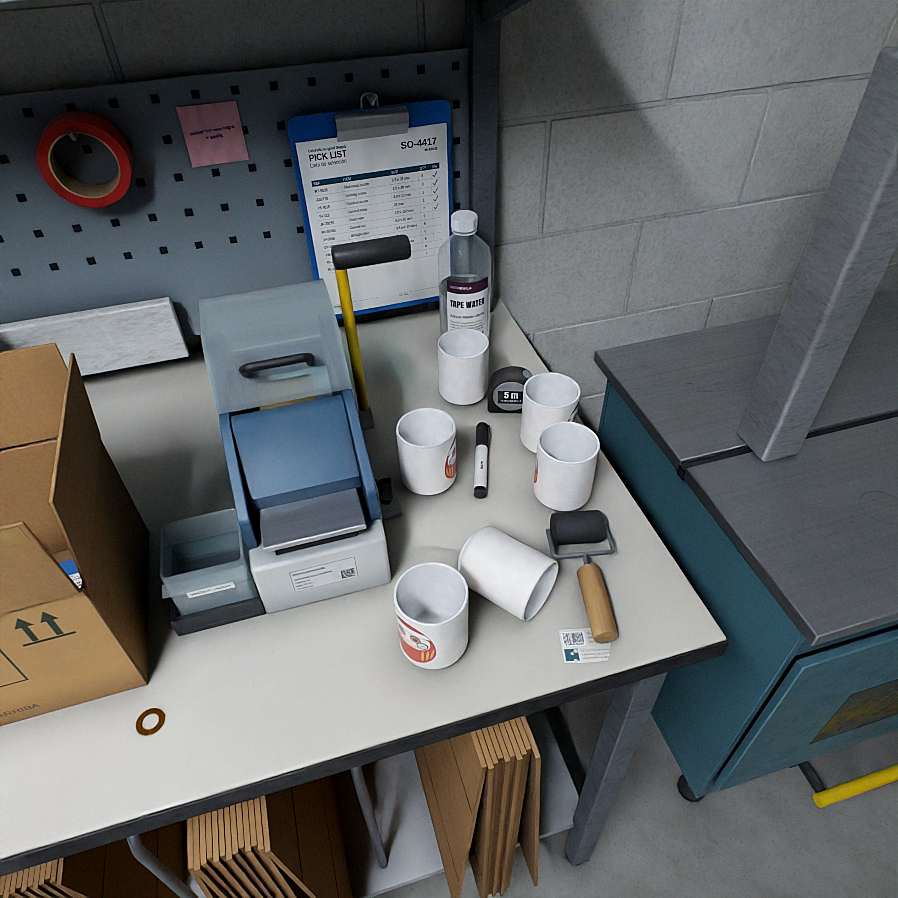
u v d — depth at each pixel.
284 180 0.975
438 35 0.952
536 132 1.086
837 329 0.926
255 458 0.733
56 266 0.964
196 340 1.160
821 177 1.307
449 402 1.041
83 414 0.678
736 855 1.404
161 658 0.740
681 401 1.214
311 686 0.713
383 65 0.912
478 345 1.019
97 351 1.030
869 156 0.788
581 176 1.160
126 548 0.755
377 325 1.196
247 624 0.768
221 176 0.947
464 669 0.723
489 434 0.969
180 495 0.913
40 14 0.815
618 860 1.402
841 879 1.370
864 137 0.789
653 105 1.115
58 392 0.710
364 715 0.689
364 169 0.970
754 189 1.281
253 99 0.895
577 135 1.109
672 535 1.229
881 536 0.988
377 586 0.801
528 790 0.926
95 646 0.652
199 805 0.639
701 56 1.080
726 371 1.273
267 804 0.807
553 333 1.376
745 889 1.361
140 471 0.948
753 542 0.985
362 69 0.908
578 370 1.466
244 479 0.730
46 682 0.665
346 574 0.765
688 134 1.165
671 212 1.265
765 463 1.099
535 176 1.136
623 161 1.164
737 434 1.149
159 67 0.884
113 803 0.634
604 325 1.401
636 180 1.196
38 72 0.851
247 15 0.873
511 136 1.078
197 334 1.098
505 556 0.737
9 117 0.832
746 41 1.085
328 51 0.927
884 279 1.550
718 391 1.232
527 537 0.849
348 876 1.216
